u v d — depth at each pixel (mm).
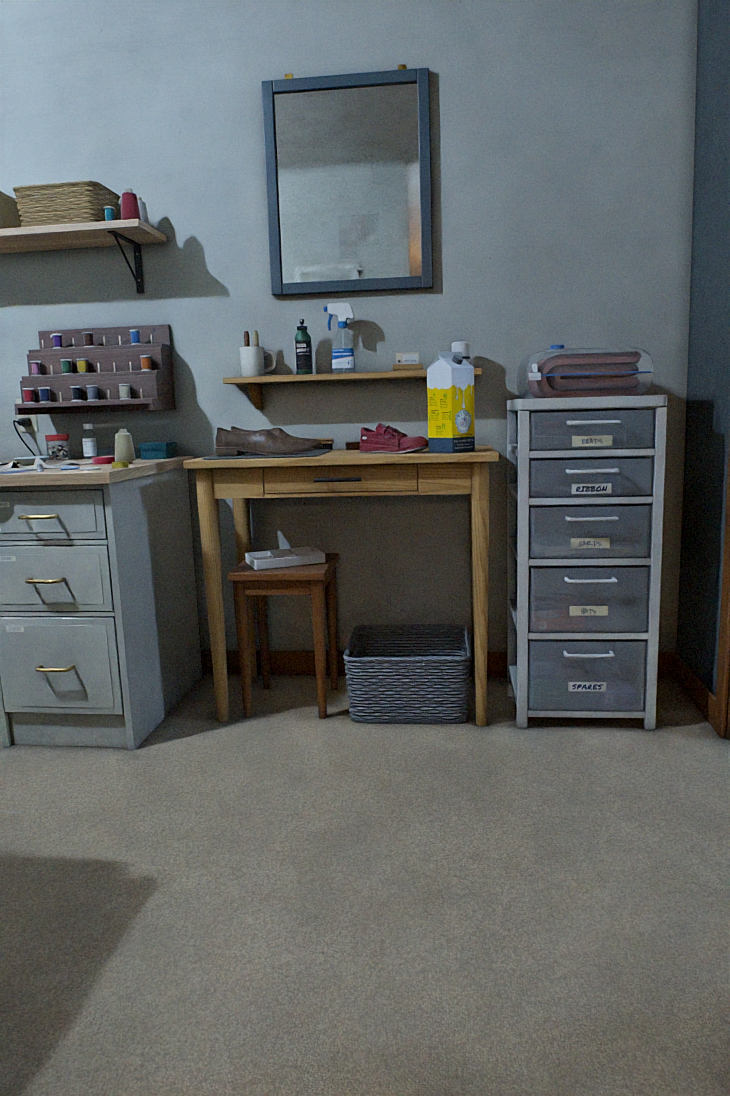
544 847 1488
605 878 1382
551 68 2116
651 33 2072
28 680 1974
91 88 2260
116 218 2258
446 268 2244
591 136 2137
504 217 2201
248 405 2381
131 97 2252
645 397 1848
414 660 2054
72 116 2281
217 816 1643
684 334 2204
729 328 1877
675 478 2280
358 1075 983
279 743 2000
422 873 1418
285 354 2340
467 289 2248
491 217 2205
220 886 1396
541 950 1203
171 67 2225
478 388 2296
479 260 2230
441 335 2280
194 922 1297
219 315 2340
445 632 2365
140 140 2272
